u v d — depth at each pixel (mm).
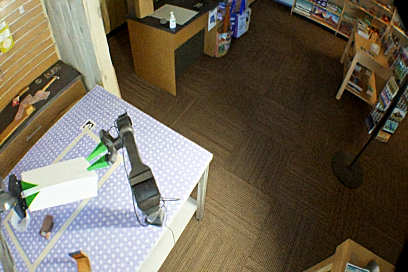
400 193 2001
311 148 2400
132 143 766
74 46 1593
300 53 3610
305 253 1725
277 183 2142
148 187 673
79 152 1253
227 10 2925
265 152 2359
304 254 1721
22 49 1488
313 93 2977
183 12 2464
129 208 1069
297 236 1822
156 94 2854
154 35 2409
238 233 1855
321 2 4076
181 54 2902
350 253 971
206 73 3130
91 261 902
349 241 1011
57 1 1352
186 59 3070
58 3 1360
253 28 4045
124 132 797
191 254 1748
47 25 1616
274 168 2243
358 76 2868
